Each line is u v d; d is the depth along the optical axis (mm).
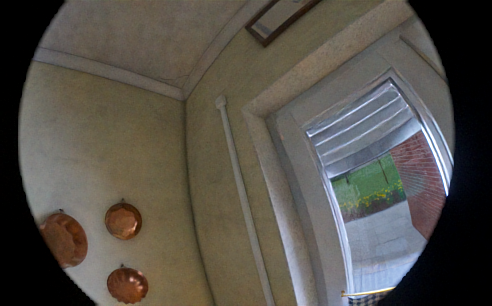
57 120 235
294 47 282
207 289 338
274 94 361
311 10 242
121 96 527
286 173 380
